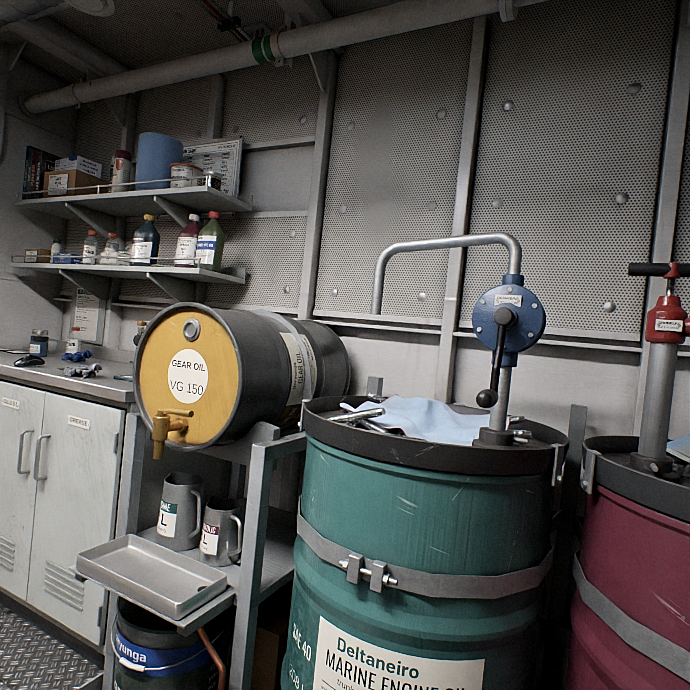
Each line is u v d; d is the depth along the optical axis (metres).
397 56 1.622
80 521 1.442
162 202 1.775
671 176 1.215
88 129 2.393
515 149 1.433
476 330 0.934
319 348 1.450
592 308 1.324
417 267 1.565
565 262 1.359
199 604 1.051
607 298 1.308
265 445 1.123
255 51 1.588
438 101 1.549
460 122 1.513
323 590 0.914
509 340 0.901
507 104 1.442
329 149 1.743
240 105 1.937
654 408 0.838
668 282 0.848
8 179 2.193
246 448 1.212
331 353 1.522
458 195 1.469
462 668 0.834
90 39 1.979
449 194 1.523
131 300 2.201
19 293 2.284
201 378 1.168
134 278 2.123
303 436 1.263
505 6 1.220
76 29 1.918
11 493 1.616
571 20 1.372
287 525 1.560
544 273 1.384
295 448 1.227
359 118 1.682
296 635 0.996
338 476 0.912
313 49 1.518
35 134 2.278
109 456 1.390
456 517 0.825
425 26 1.355
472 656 0.838
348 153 1.698
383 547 0.849
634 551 0.754
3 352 2.049
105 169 2.321
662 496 0.704
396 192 1.608
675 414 1.253
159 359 1.238
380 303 1.051
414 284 1.568
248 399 1.136
